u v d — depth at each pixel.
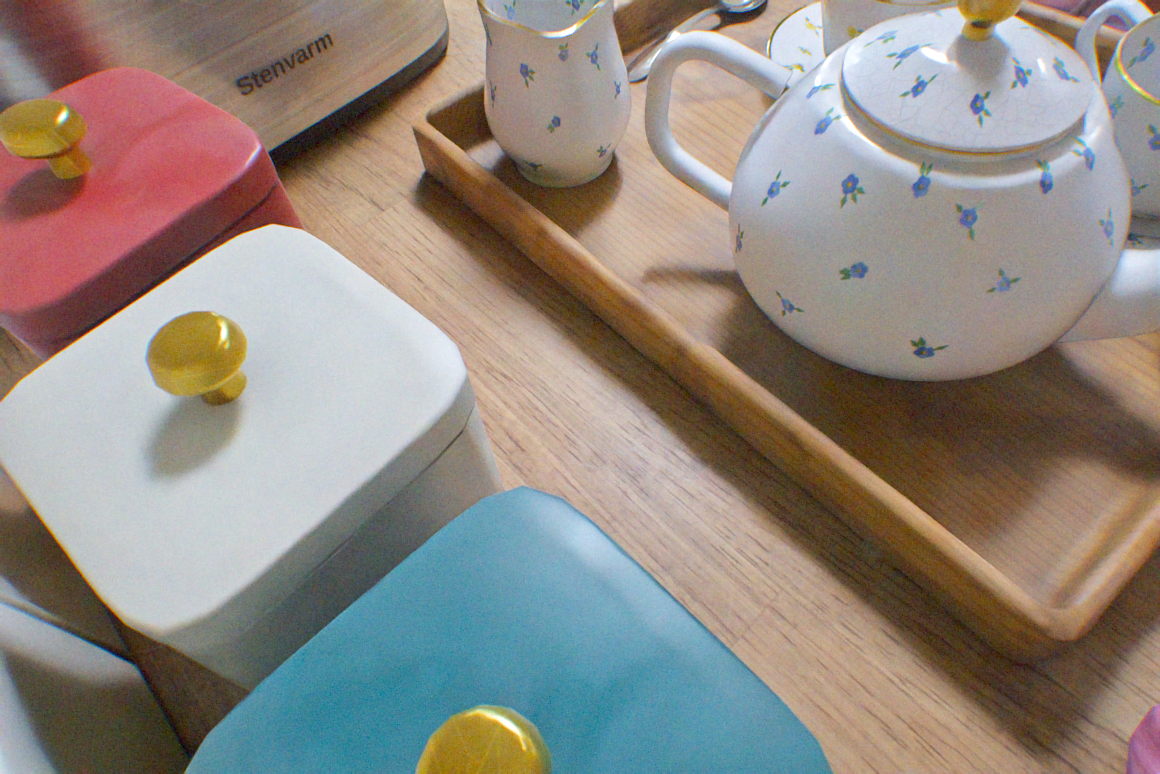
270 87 0.423
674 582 0.295
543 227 0.364
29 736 0.194
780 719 0.141
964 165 0.249
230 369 0.179
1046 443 0.310
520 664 0.149
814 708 0.266
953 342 0.269
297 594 0.182
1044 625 0.242
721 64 0.304
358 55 0.453
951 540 0.260
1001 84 0.245
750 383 0.302
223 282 0.216
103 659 0.265
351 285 0.212
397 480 0.187
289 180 0.453
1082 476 0.300
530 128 0.381
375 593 0.161
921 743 0.257
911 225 0.255
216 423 0.188
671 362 0.335
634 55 0.489
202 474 0.180
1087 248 0.259
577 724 0.142
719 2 0.505
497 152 0.443
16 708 0.198
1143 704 0.260
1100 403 0.319
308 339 0.201
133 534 0.172
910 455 0.311
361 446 0.181
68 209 0.240
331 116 0.461
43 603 0.255
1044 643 0.246
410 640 0.154
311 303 0.209
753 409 0.302
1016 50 0.249
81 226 0.235
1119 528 0.279
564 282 0.377
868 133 0.262
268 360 0.198
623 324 0.351
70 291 0.222
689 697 0.143
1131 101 0.326
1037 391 0.324
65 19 0.343
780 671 0.274
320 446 0.182
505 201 0.378
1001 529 0.291
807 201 0.275
